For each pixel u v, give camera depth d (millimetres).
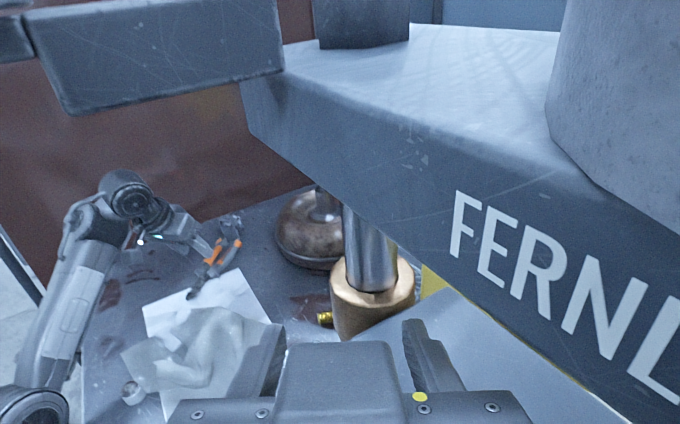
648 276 75
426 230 135
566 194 84
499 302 115
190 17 155
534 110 114
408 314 341
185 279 839
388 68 181
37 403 486
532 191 91
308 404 88
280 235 815
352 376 97
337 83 166
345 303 352
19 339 1903
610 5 69
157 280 846
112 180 597
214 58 166
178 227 671
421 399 119
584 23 79
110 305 791
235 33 166
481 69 162
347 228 327
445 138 112
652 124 61
